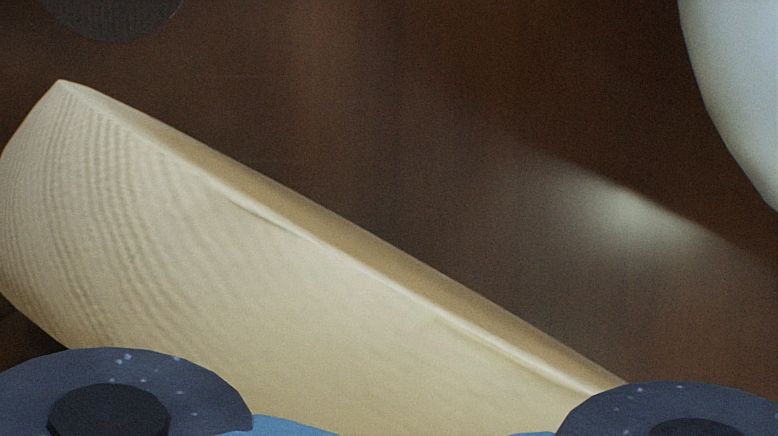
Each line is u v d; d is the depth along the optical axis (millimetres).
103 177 297
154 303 288
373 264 306
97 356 123
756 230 423
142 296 289
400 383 282
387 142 400
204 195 288
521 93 404
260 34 390
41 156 309
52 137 310
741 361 429
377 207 403
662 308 422
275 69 392
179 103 389
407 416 283
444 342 283
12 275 308
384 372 282
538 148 408
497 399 286
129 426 116
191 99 390
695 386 123
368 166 401
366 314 282
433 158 403
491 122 404
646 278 420
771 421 121
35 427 117
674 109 412
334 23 392
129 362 123
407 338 282
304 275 283
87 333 295
